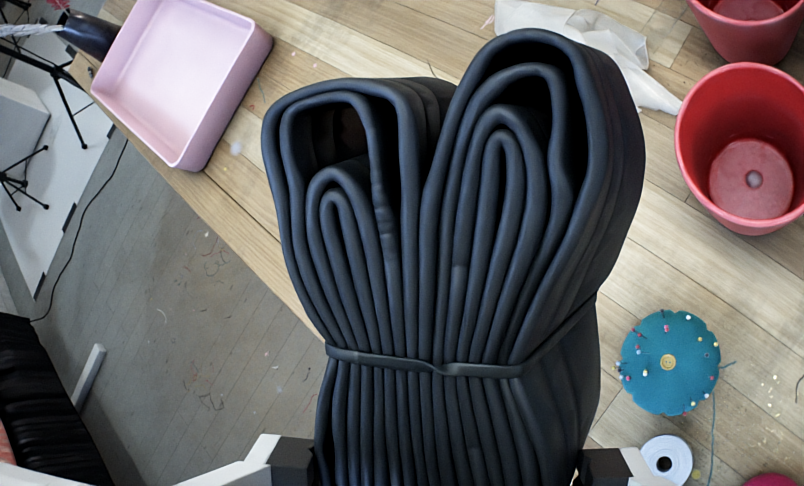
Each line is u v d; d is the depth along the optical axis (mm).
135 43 888
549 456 114
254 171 683
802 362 354
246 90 715
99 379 2322
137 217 2368
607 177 102
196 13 819
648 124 453
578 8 504
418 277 114
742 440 368
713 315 399
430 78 144
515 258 105
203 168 735
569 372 131
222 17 770
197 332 2034
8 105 2868
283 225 120
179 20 841
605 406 430
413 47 595
